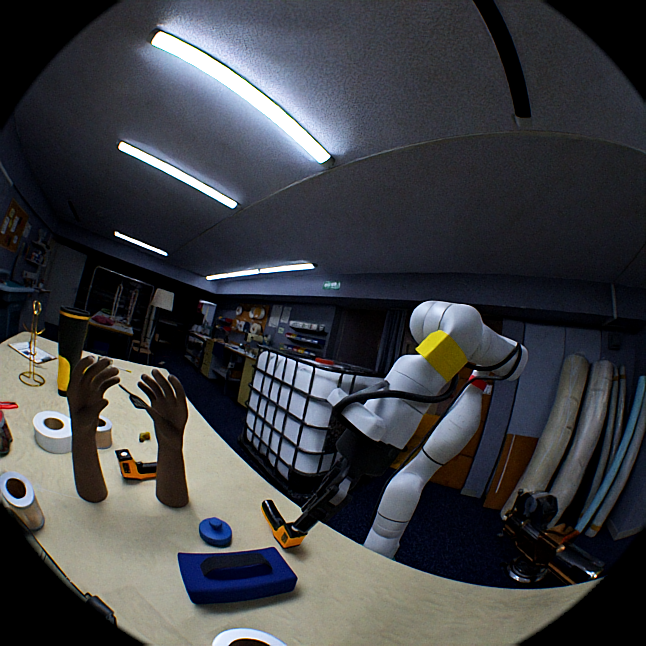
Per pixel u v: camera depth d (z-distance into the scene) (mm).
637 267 657
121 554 119
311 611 161
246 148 1120
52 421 269
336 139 988
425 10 215
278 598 182
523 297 1692
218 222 2221
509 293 1789
